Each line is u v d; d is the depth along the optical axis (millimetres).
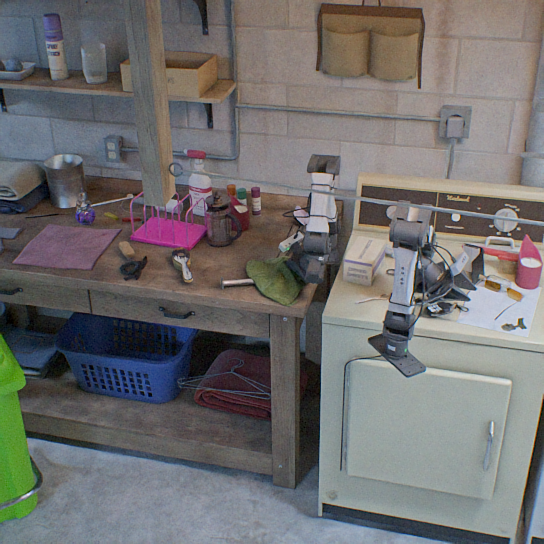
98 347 3591
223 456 3139
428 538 2913
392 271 2724
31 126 3405
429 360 2497
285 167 3191
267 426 3201
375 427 2642
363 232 2966
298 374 2905
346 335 2532
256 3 2896
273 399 2924
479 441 2559
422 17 2746
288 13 2887
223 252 2971
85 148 3388
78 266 2896
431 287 2413
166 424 3223
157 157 1372
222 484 3158
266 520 2999
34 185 3285
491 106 2860
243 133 3167
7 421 2784
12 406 2780
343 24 2830
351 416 2645
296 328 2763
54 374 3513
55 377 3495
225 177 1388
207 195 3175
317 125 3067
